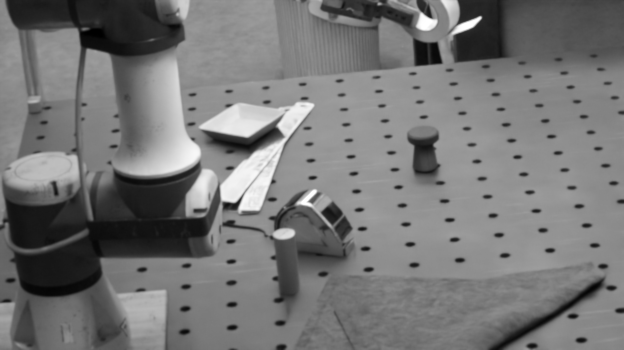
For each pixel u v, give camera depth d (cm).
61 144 247.4
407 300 200.3
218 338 196.6
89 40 180.7
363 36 439.2
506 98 251.8
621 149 234.0
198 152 186.0
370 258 211.6
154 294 203.9
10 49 486.0
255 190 229.2
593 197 221.9
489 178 229.0
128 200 184.0
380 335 193.7
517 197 223.5
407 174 231.7
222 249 216.0
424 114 248.8
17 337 191.1
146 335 195.4
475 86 256.5
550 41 281.2
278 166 236.5
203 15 500.1
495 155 235.1
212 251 186.2
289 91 259.4
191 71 462.9
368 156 237.5
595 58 262.8
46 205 184.3
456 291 201.4
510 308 195.7
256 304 203.1
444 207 222.4
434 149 232.2
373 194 227.1
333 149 240.3
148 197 182.9
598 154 233.1
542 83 255.8
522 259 208.7
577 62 261.9
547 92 252.7
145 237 184.0
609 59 262.1
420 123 246.1
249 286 207.1
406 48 467.5
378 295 202.5
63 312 188.0
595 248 209.8
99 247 185.7
